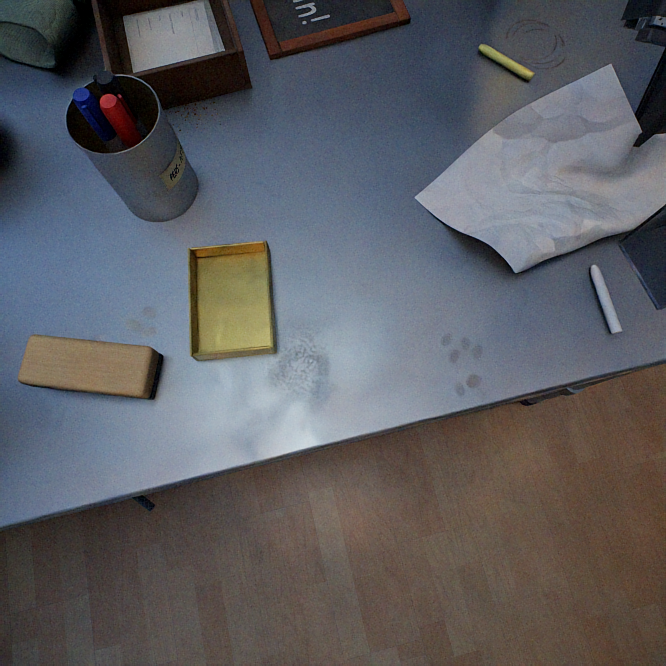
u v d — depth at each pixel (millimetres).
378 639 1181
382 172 499
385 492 1271
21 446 428
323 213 487
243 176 499
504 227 452
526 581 1213
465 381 441
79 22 518
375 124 514
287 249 477
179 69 479
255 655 1173
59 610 1202
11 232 483
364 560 1228
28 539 1246
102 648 1179
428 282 467
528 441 1303
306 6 549
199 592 1211
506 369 444
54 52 499
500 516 1253
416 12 554
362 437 430
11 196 494
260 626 1190
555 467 1285
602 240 477
